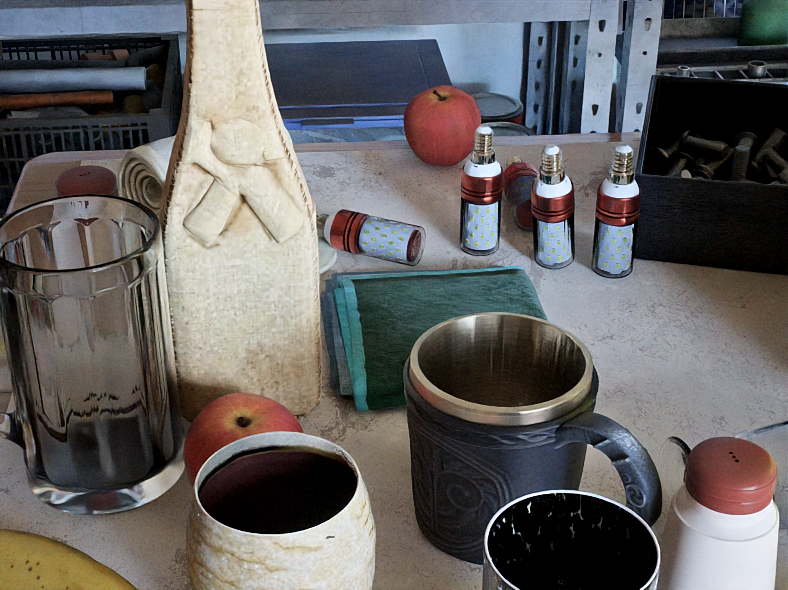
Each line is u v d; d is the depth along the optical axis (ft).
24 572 2.008
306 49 6.277
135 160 3.131
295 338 2.402
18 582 2.003
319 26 5.242
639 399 2.599
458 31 6.666
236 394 2.259
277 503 1.979
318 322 2.420
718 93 3.510
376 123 5.595
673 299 2.942
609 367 2.700
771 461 1.849
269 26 5.225
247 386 2.440
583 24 6.631
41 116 5.588
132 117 5.461
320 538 1.723
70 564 2.000
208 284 2.316
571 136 3.764
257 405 2.231
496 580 1.695
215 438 2.168
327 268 3.043
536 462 2.046
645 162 3.293
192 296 2.323
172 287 2.318
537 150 3.662
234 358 2.404
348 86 5.852
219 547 1.730
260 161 2.215
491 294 2.785
